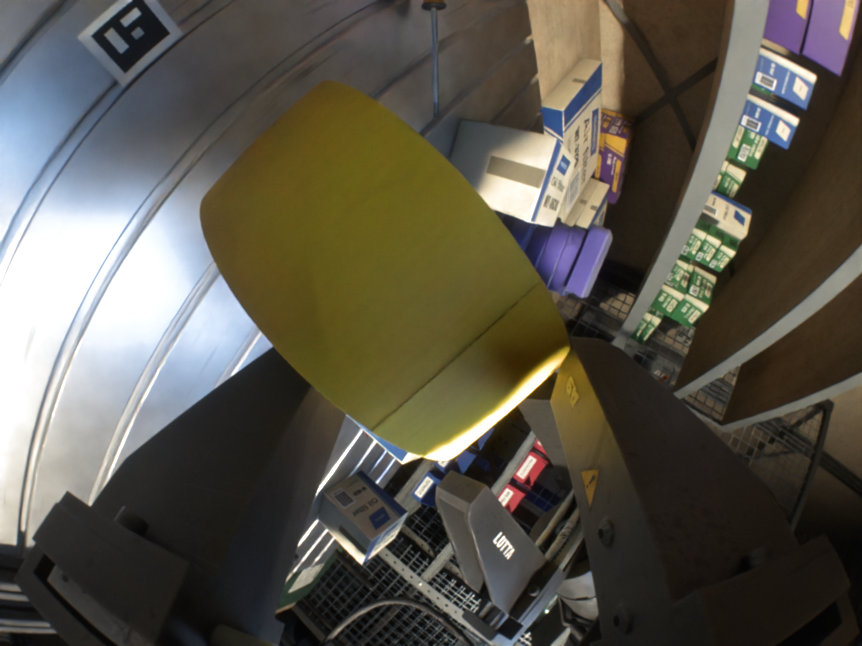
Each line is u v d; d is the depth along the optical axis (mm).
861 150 172
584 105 549
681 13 384
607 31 559
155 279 156
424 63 227
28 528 99
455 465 1219
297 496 62
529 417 162
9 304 82
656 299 757
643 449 52
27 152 65
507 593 119
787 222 501
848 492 860
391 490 3307
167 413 196
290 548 56
